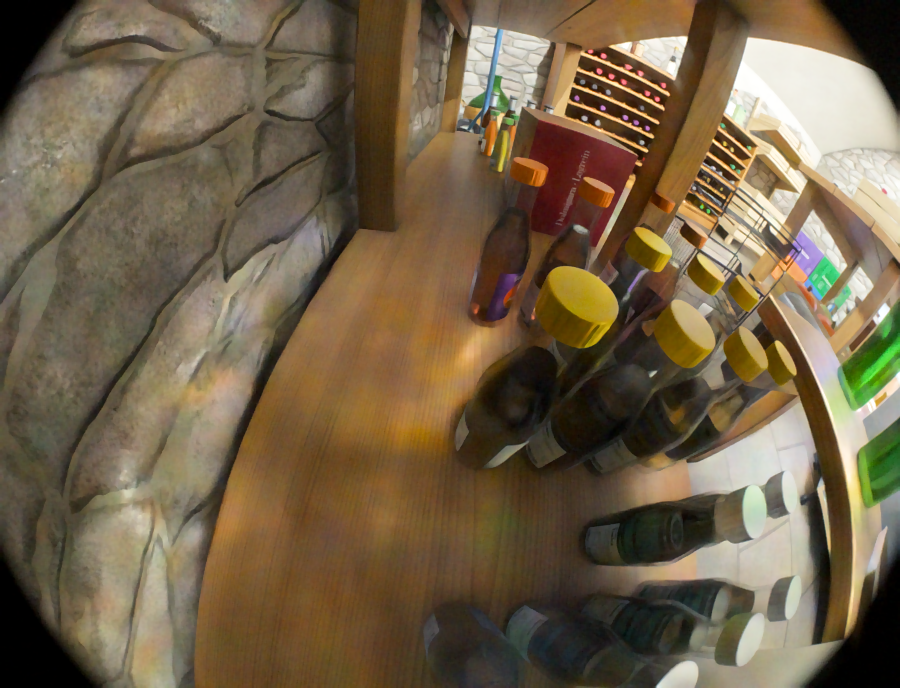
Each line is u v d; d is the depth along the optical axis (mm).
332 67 252
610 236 463
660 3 148
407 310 355
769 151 944
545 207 488
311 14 154
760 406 287
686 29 182
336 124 332
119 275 96
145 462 120
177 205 133
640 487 237
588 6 291
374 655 122
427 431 261
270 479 205
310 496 205
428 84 766
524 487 235
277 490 201
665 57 1000
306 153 289
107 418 88
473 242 473
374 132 330
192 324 179
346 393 274
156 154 95
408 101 327
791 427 515
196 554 153
